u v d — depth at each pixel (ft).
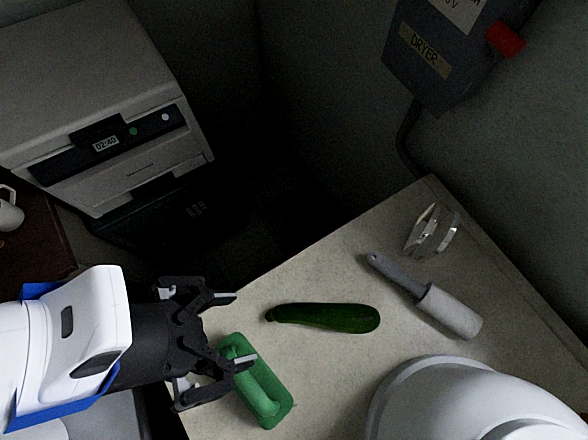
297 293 1.826
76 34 2.531
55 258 2.604
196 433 1.556
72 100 2.286
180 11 3.325
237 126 5.367
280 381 1.565
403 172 2.817
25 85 2.322
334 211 4.621
